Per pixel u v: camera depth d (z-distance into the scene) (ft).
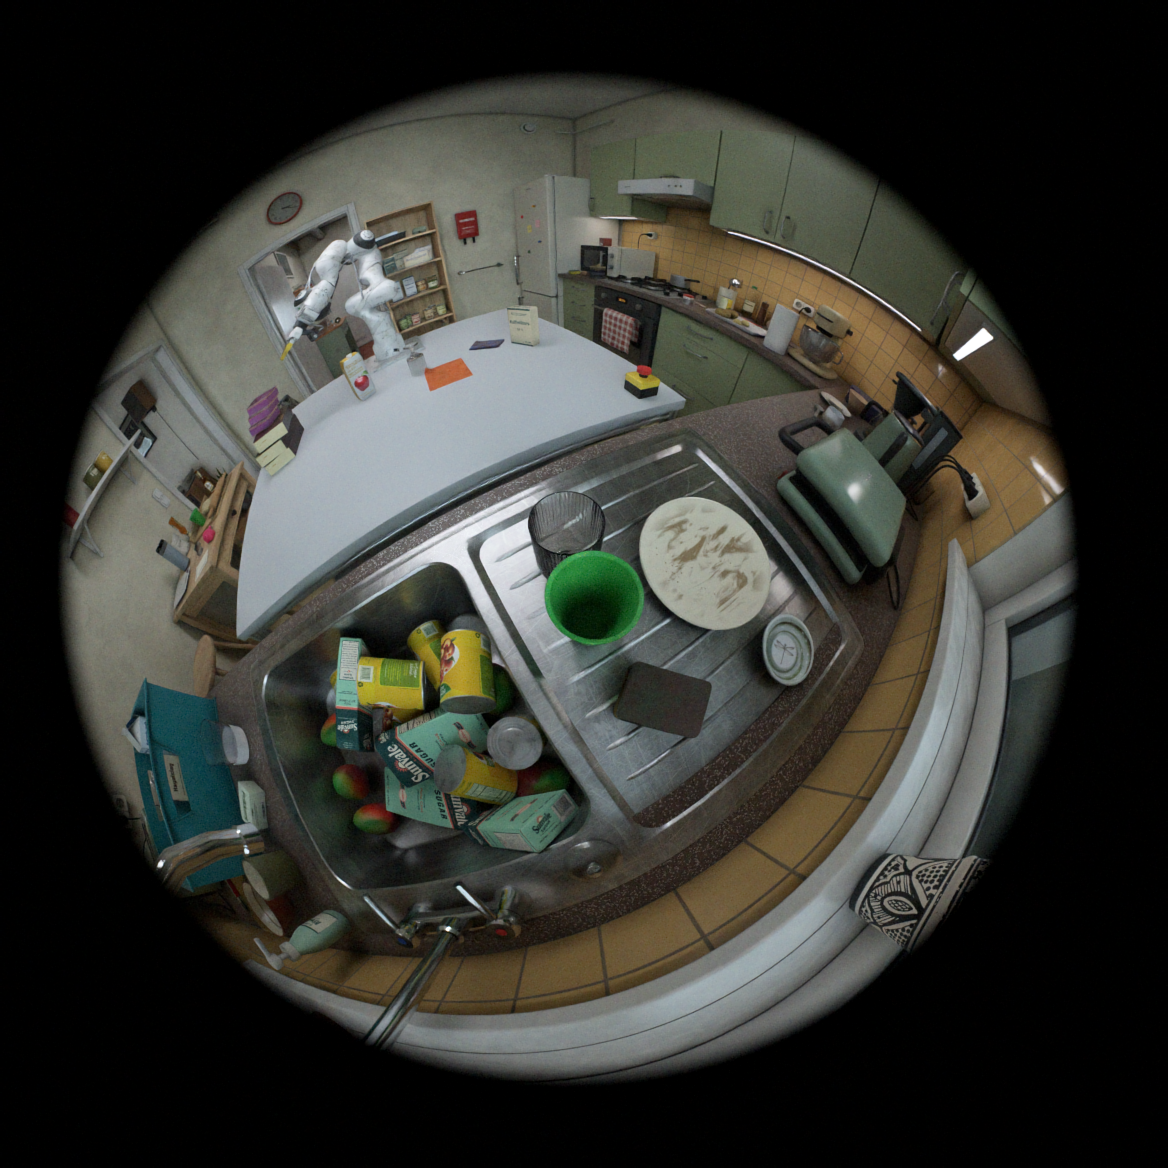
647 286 3.826
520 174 2.096
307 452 2.196
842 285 1.368
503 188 2.468
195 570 1.889
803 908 0.180
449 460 1.925
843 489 0.954
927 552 1.076
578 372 2.423
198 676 1.637
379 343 2.710
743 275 2.781
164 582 1.445
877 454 1.254
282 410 1.958
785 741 0.879
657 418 2.378
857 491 0.950
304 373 4.709
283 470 2.129
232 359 2.287
